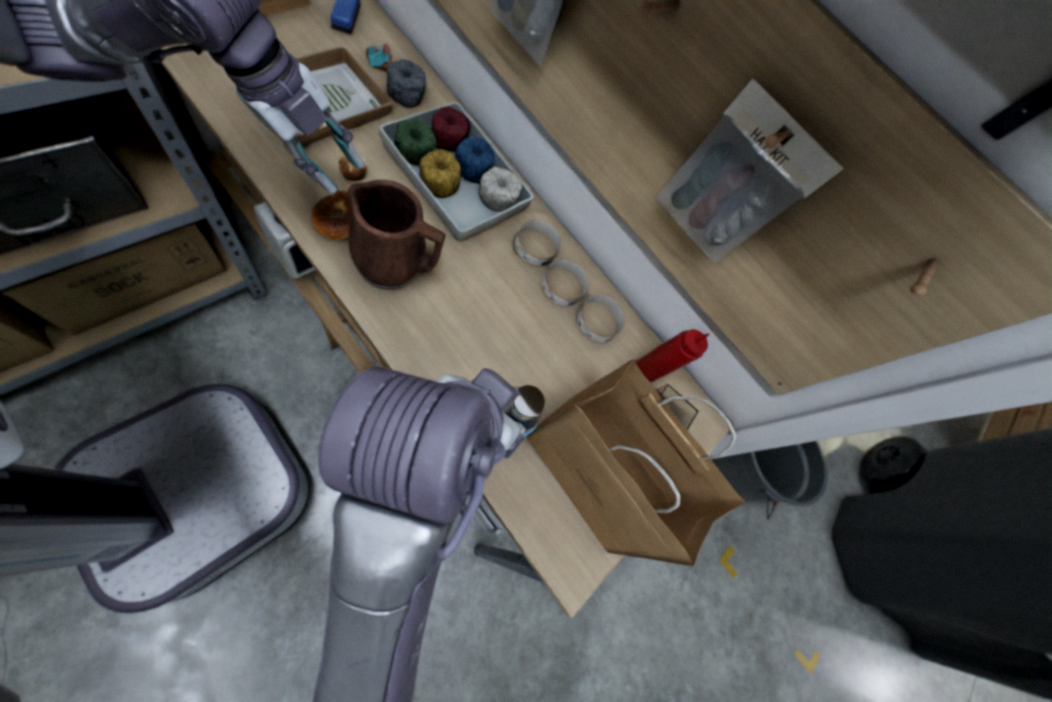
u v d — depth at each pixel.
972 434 2.321
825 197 0.568
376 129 0.956
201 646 1.196
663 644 1.514
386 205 0.753
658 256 0.821
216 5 0.384
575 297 0.935
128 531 0.932
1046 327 0.494
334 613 0.228
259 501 1.129
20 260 0.962
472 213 0.938
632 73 0.677
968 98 0.449
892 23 0.461
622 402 0.706
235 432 1.171
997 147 0.452
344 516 0.225
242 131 0.864
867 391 0.677
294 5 1.015
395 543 0.219
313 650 1.254
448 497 0.206
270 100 0.464
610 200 0.839
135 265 1.197
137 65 0.792
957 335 0.541
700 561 1.659
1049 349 0.502
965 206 0.477
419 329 0.810
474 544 1.465
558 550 0.731
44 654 1.118
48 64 0.519
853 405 0.692
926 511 1.583
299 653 1.243
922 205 0.502
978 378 0.552
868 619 1.762
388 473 0.206
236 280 1.440
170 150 0.948
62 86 0.754
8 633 1.115
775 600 1.684
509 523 0.726
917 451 1.852
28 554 0.700
